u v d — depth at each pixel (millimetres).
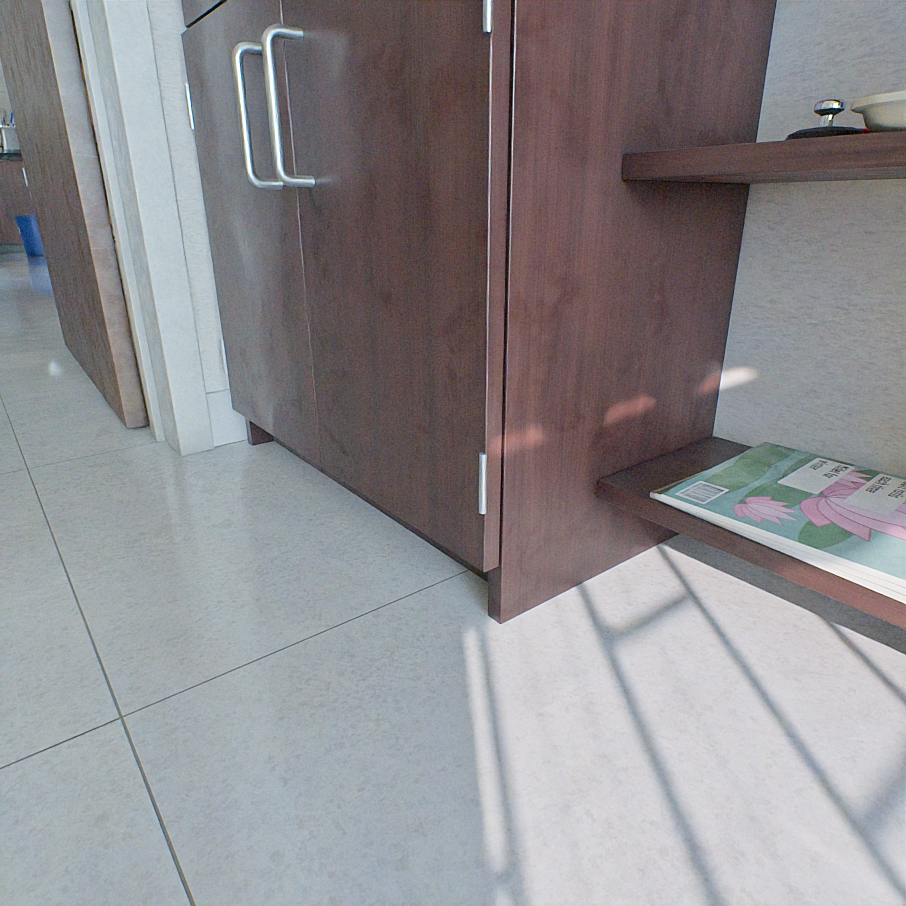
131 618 565
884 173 419
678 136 513
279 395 792
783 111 571
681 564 644
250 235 749
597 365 533
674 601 584
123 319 983
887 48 501
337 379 654
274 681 489
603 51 440
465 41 402
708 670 496
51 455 946
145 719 453
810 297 589
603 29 434
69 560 660
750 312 637
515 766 412
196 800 390
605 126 461
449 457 524
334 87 534
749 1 520
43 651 523
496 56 391
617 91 458
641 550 663
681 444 652
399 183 492
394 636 539
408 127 468
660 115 493
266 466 899
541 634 540
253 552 673
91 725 448
